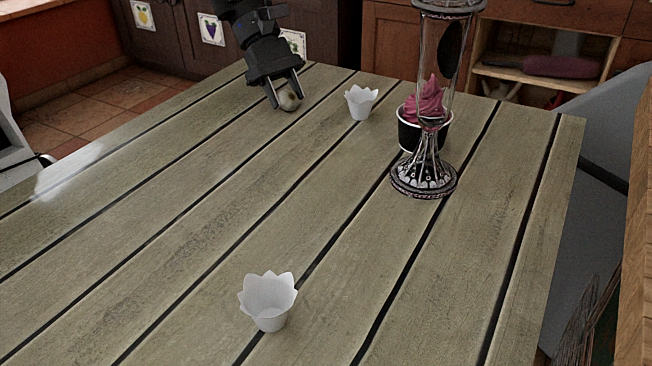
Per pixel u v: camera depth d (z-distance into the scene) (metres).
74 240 0.632
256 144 0.824
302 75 1.059
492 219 0.658
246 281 0.511
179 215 0.672
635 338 0.352
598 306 0.776
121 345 0.501
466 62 1.872
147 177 0.748
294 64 0.905
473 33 1.796
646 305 0.360
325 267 0.588
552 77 1.817
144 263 0.597
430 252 0.607
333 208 0.681
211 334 0.511
